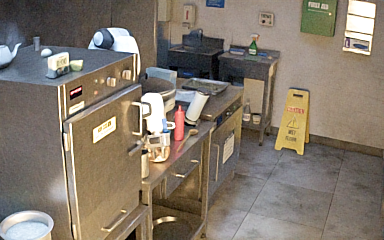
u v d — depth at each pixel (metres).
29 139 1.558
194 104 2.758
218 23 4.753
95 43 2.128
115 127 1.759
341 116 4.738
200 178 3.199
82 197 1.635
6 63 1.619
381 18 4.144
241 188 3.978
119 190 1.903
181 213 3.268
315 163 4.517
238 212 3.632
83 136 1.558
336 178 4.255
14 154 1.618
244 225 3.473
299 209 3.722
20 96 1.491
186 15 4.720
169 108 2.676
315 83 4.685
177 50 4.666
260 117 4.770
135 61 1.865
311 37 4.487
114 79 1.684
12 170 1.658
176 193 3.307
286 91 4.833
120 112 1.770
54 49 1.924
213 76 4.740
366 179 4.277
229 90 3.472
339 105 4.695
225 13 4.678
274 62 4.502
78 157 1.556
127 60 1.801
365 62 4.401
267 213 3.642
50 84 1.432
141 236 2.243
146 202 2.237
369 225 3.555
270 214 3.631
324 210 3.728
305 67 4.648
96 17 2.665
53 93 1.435
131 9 3.132
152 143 2.220
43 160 1.575
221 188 3.639
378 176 4.353
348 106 4.664
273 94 4.845
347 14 4.164
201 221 3.192
